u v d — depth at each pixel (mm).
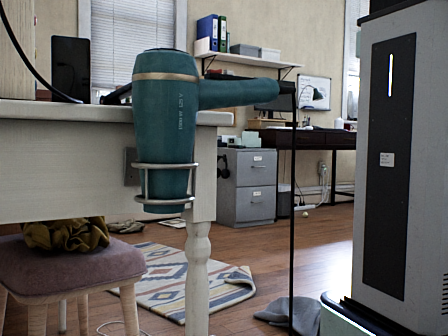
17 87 559
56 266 893
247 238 3067
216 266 2357
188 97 542
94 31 3277
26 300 868
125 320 1030
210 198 705
